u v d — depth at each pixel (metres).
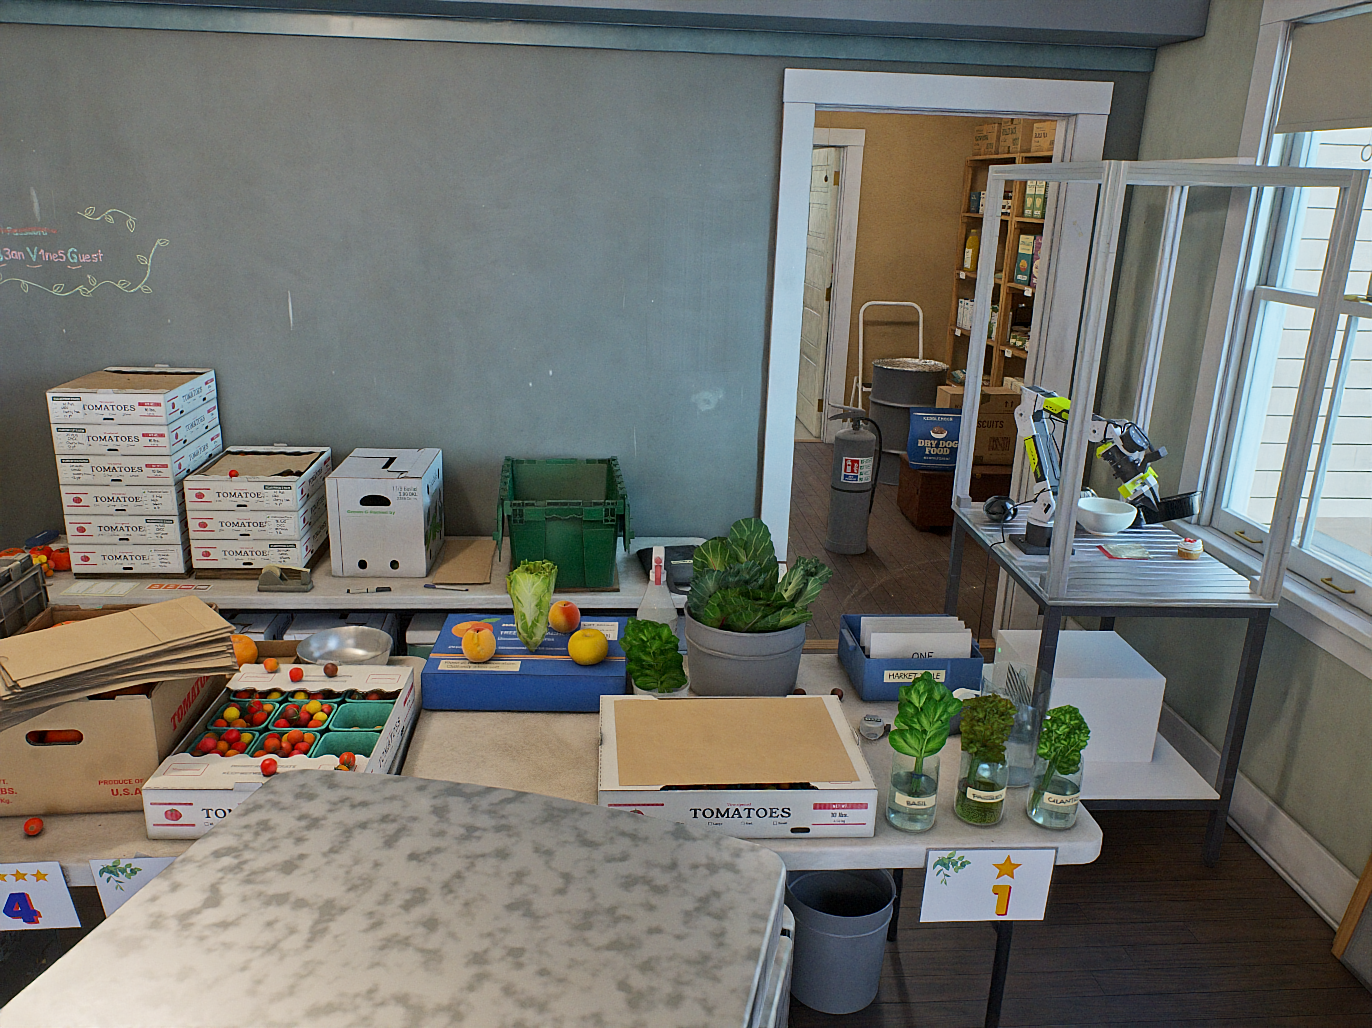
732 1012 1.083
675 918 1.219
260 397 3.802
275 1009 1.068
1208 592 2.770
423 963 1.136
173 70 3.467
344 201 3.628
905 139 7.177
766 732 1.927
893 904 2.611
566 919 1.211
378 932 1.181
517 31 3.494
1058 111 3.706
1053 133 5.933
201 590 3.394
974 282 7.503
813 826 1.773
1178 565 2.962
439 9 3.350
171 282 3.662
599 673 2.154
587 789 1.898
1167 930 2.716
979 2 3.302
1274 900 2.846
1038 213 6.108
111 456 3.339
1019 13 3.321
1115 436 2.751
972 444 3.409
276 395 3.804
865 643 2.292
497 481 3.963
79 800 1.771
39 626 2.010
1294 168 2.409
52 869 1.642
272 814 1.391
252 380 3.782
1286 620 2.942
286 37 3.465
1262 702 3.076
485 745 2.034
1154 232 3.681
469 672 2.140
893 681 2.245
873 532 5.789
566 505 3.359
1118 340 3.928
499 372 3.843
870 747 2.073
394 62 3.512
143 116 3.501
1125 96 3.730
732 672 2.180
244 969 1.120
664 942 1.180
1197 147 3.423
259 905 1.218
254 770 1.753
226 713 1.942
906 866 1.777
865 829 1.781
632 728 1.925
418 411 3.862
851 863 1.767
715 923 1.213
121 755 1.757
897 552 5.482
